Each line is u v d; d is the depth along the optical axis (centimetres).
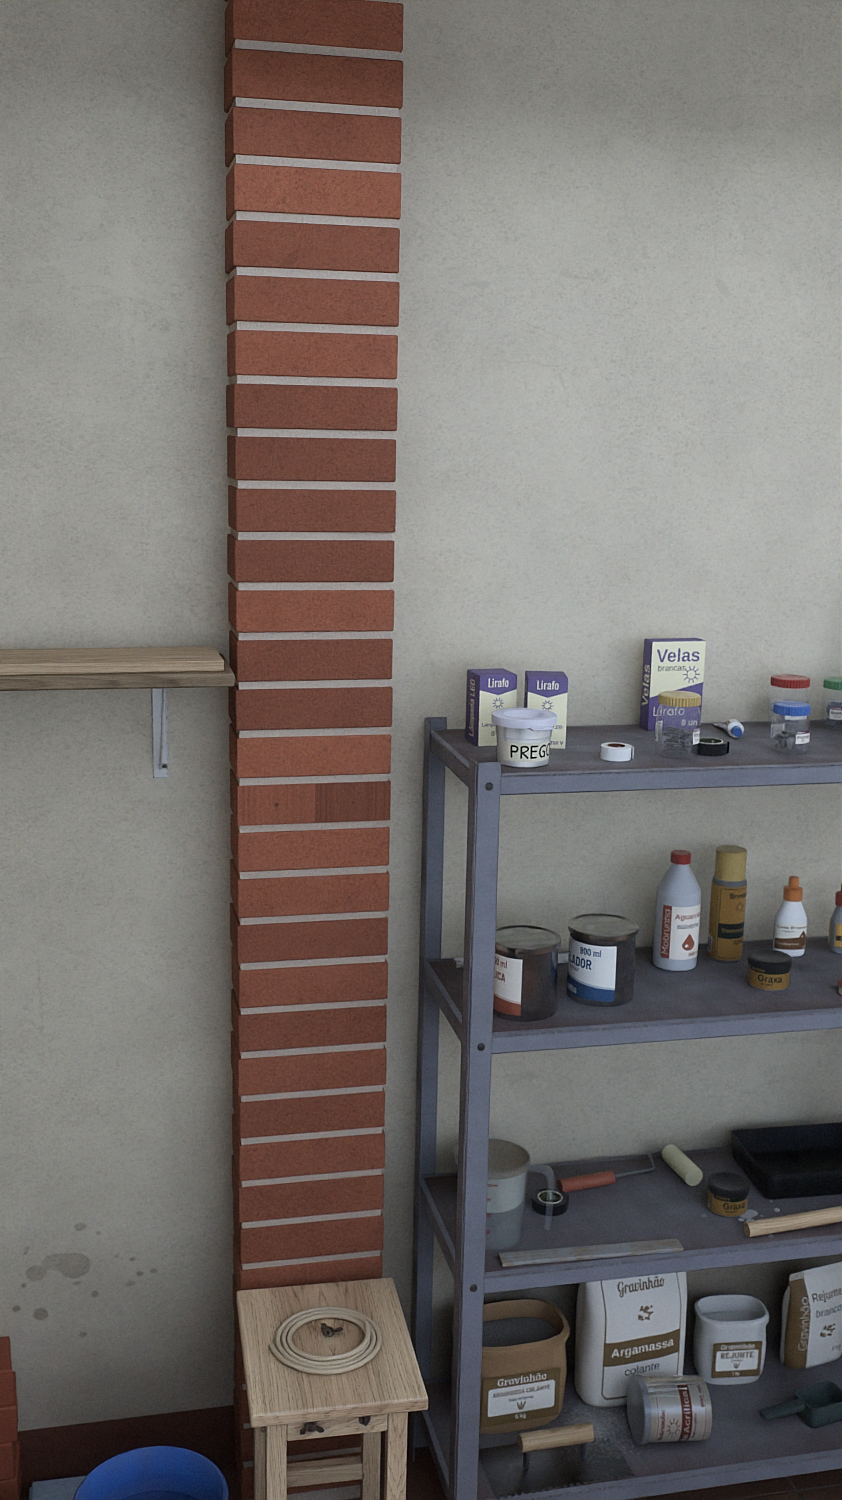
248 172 208.3
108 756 233.8
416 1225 259.9
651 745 234.7
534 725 215.0
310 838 231.4
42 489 223.0
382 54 209.3
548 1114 264.7
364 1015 239.8
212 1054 248.4
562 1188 254.3
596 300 235.2
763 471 247.5
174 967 243.6
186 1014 245.8
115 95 213.6
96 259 217.7
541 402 236.8
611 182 231.7
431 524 237.1
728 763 223.2
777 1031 231.8
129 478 225.4
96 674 212.1
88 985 241.1
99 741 233.0
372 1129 245.0
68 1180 247.6
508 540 240.5
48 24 209.7
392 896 249.3
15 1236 247.7
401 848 247.8
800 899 255.2
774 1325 285.4
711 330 240.4
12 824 232.8
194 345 223.3
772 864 263.8
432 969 247.6
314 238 212.3
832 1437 256.7
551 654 246.3
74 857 236.1
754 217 237.9
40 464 222.2
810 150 237.5
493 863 215.0
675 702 223.0
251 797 227.9
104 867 237.5
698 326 239.7
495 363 233.8
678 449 243.5
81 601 227.8
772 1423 260.0
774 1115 275.2
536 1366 254.3
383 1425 219.9
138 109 214.6
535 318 233.7
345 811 231.7
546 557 242.5
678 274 237.2
